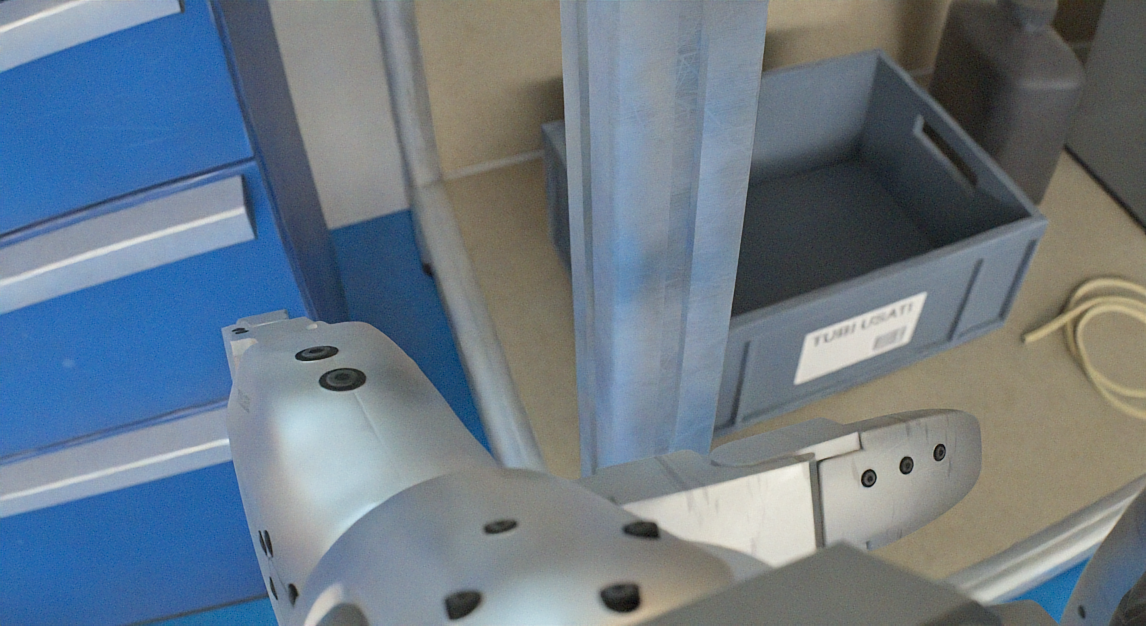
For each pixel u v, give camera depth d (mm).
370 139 1215
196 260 556
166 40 445
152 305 568
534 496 116
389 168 1260
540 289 1005
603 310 285
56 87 437
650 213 251
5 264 483
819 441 168
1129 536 384
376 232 1297
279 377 162
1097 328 948
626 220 249
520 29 1020
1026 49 934
